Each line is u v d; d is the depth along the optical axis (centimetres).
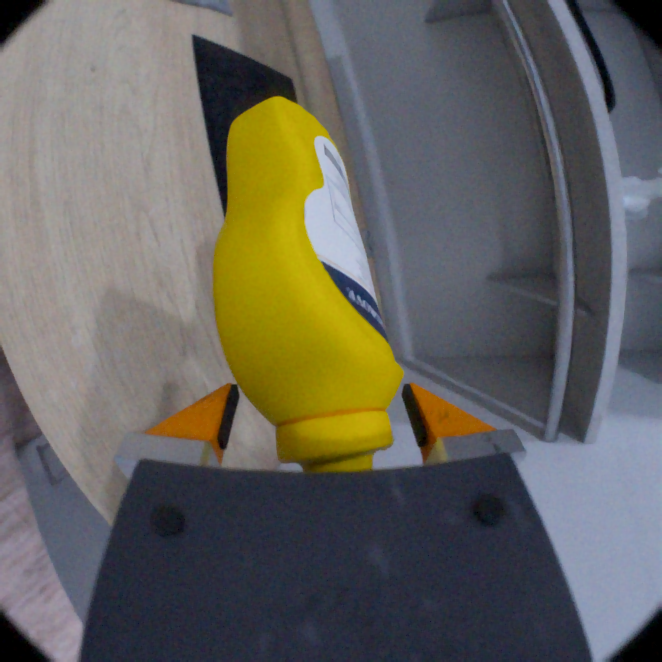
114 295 23.6
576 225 31.5
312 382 8.1
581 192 26.9
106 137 20.7
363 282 10.3
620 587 11.3
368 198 61.3
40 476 44.6
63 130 16.3
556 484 26.9
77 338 20.2
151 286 27.4
